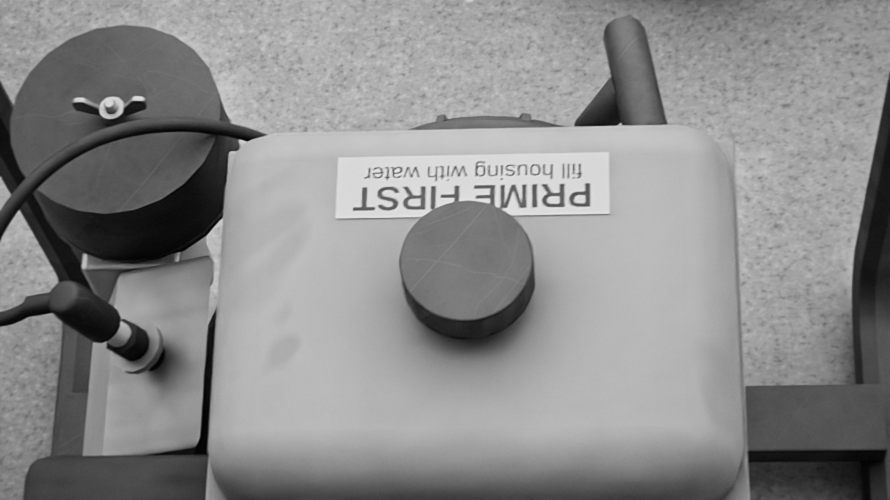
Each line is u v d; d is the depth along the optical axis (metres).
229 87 1.446
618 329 0.963
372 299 0.978
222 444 0.962
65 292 1.011
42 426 1.355
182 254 1.113
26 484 1.013
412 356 0.965
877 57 1.416
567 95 1.423
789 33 1.429
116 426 1.068
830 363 1.331
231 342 0.979
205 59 1.457
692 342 0.958
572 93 1.423
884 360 1.304
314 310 0.978
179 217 1.086
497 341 0.965
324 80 1.442
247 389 0.967
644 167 0.994
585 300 0.970
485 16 1.453
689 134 1.005
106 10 1.479
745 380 1.330
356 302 0.978
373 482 0.954
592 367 0.956
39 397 1.364
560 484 0.949
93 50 1.100
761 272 1.359
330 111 1.432
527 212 0.989
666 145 1.000
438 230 0.956
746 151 1.395
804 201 1.377
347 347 0.970
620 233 0.982
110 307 1.032
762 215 1.376
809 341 1.338
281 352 0.971
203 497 0.999
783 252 1.364
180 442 1.048
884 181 1.204
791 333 1.341
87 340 1.352
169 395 1.061
